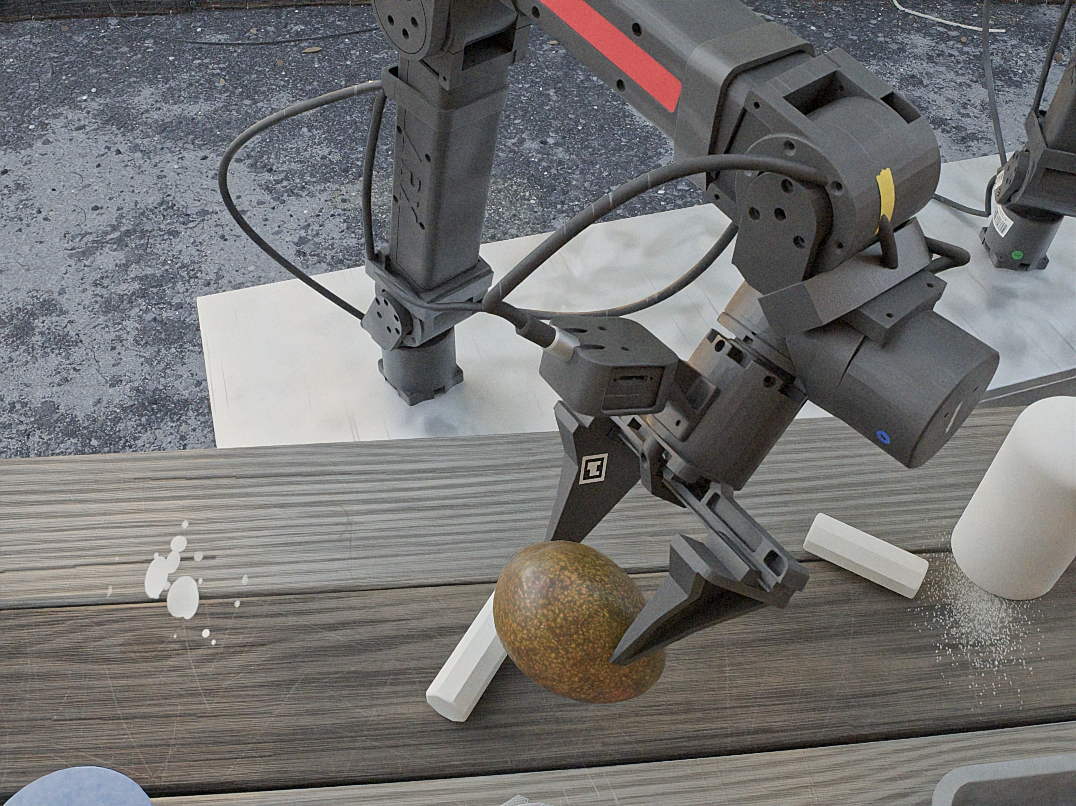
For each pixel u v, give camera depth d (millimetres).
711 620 458
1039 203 886
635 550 634
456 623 595
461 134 594
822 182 374
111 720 545
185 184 2265
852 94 402
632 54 428
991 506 588
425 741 544
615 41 433
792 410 453
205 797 519
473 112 583
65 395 1811
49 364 1863
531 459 683
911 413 400
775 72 402
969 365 394
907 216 406
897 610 609
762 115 386
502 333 877
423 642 585
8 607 595
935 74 2721
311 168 2319
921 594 617
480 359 855
